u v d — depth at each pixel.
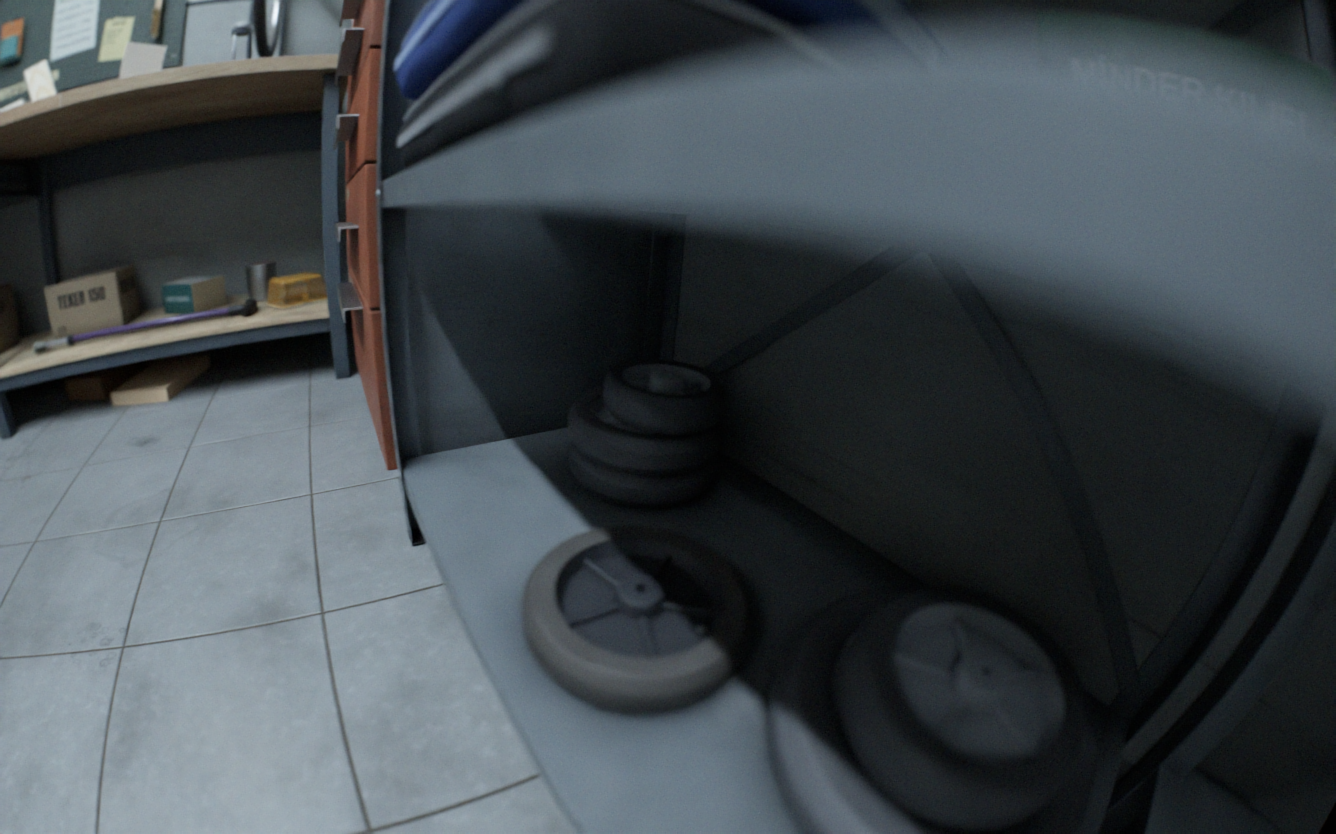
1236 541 0.143
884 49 0.051
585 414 0.594
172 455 0.824
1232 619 0.135
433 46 0.296
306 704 0.406
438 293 0.646
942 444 0.424
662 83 0.093
